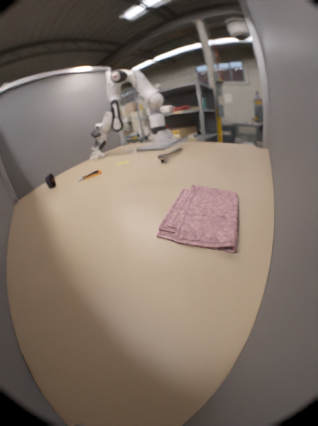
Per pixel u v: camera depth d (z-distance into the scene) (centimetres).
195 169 55.5
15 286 17.8
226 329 12.1
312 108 6.8
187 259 23.0
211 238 24.2
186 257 23.4
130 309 16.7
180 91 145.0
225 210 29.4
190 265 21.9
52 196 61.3
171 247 25.9
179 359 9.9
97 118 119.4
